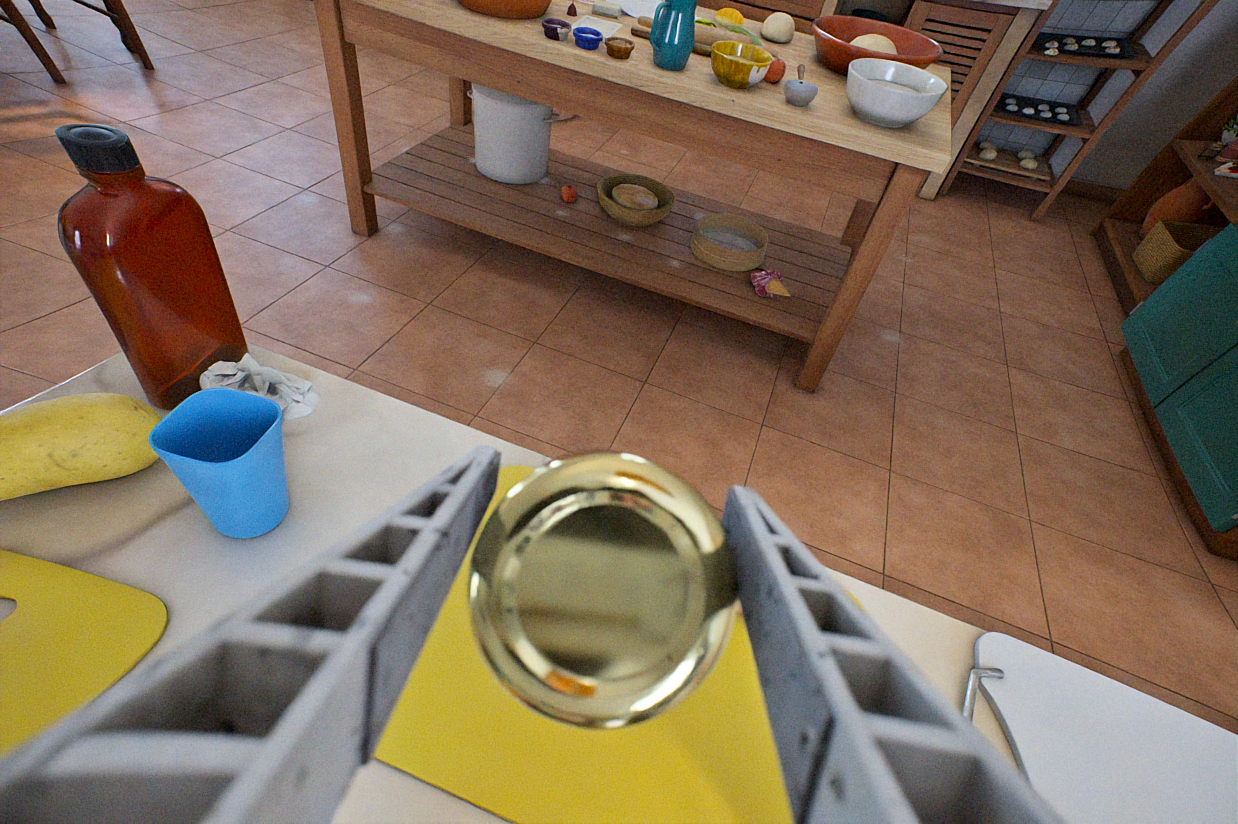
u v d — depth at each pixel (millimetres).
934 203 3559
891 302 2751
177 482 518
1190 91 3524
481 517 118
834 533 1809
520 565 106
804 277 2397
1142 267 3025
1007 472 2096
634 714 106
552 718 106
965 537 1871
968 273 3034
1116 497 2087
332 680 60
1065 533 1945
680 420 2042
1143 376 2398
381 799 387
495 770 401
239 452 496
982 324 2727
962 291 2905
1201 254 2422
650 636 107
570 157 2836
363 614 70
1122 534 1976
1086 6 3429
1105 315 2917
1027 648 516
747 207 3205
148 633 432
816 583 95
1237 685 1684
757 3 3305
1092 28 3465
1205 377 2142
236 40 3656
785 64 1838
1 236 2178
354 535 87
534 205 2484
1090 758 465
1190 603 1833
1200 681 1670
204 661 62
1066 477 2120
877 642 82
